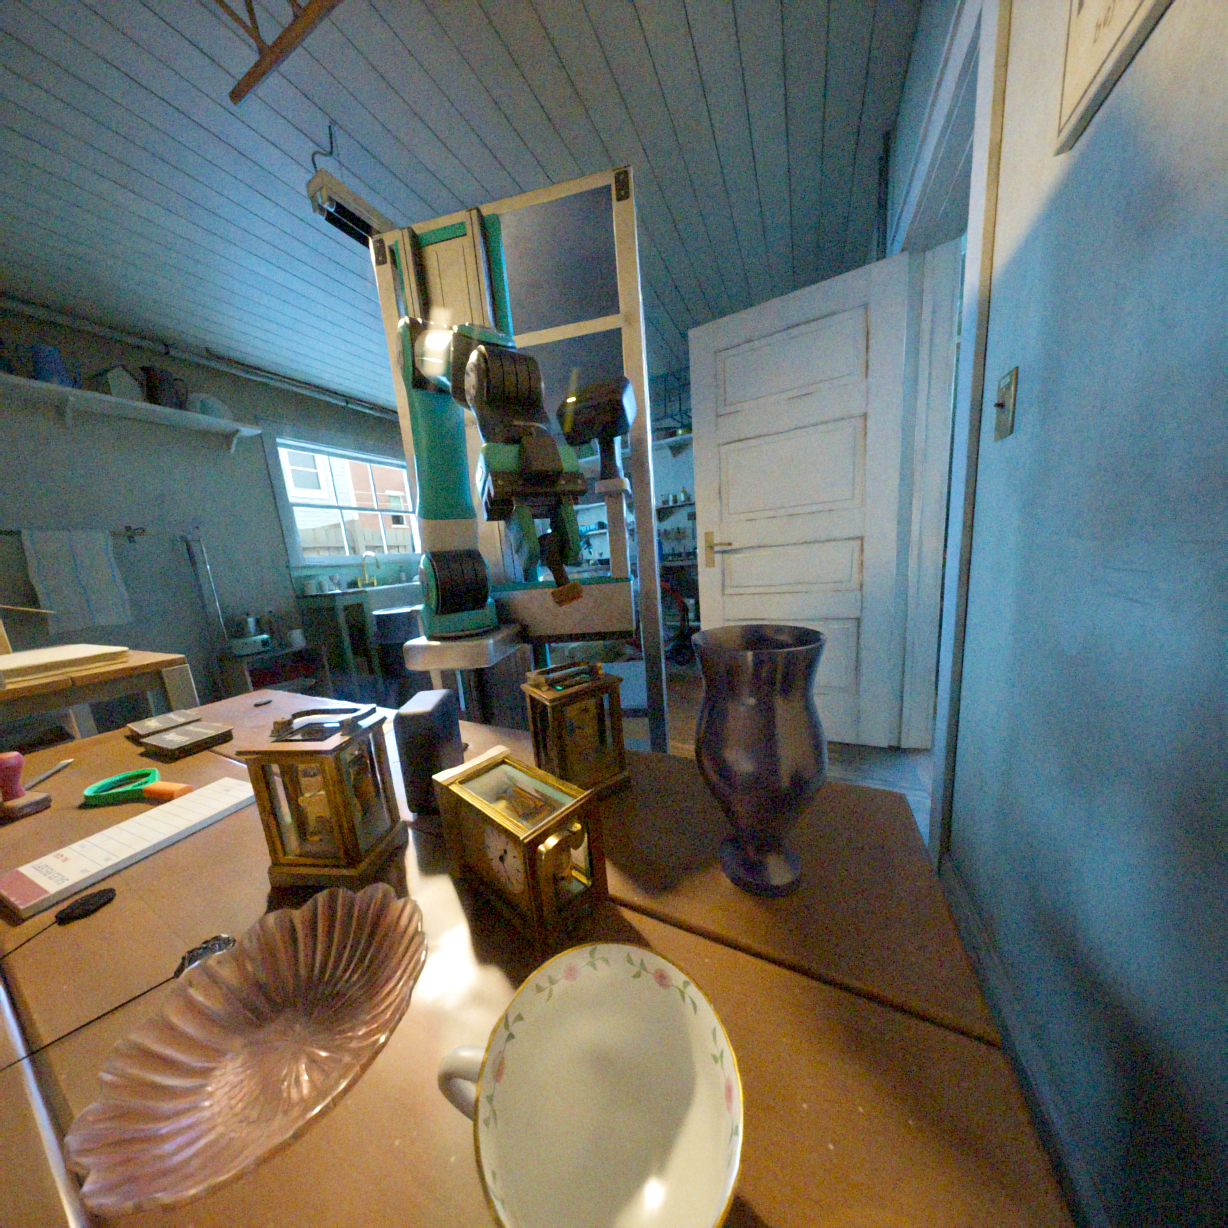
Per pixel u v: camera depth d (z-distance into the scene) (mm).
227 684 2921
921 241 1438
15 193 1626
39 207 1692
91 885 328
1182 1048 392
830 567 1790
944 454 1575
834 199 2022
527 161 1689
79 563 2235
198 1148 166
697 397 1907
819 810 337
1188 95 389
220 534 3000
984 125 787
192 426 2789
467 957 238
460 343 419
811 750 231
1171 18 408
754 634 289
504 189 1804
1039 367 637
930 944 220
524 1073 152
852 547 1742
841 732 1895
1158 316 422
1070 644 560
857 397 1624
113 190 1650
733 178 1855
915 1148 148
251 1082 187
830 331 1628
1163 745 414
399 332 578
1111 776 484
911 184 1328
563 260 868
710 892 267
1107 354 493
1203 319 374
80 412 2419
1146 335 437
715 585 2039
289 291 2305
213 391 2961
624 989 172
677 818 343
